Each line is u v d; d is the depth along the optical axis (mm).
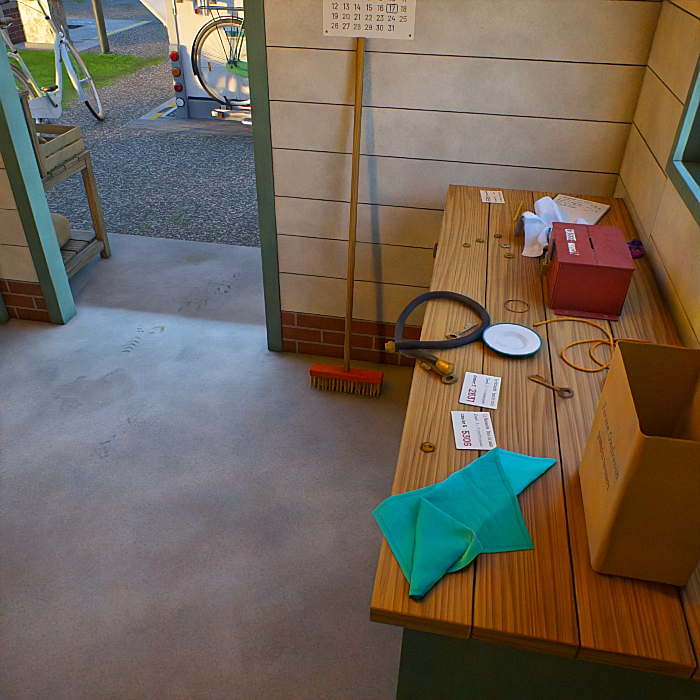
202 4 5316
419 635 916
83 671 1698
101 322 3091
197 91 5892
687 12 1670
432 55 2114
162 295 3309
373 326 2746
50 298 2988
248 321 3117
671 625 852
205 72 5783
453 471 1076
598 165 2208
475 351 1365
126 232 3933
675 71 1702
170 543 2039
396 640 1782
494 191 2118
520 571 917
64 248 3430
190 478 2268
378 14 2073
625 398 856
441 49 2098
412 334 2732
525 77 2097
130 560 1984
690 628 849
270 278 2702
